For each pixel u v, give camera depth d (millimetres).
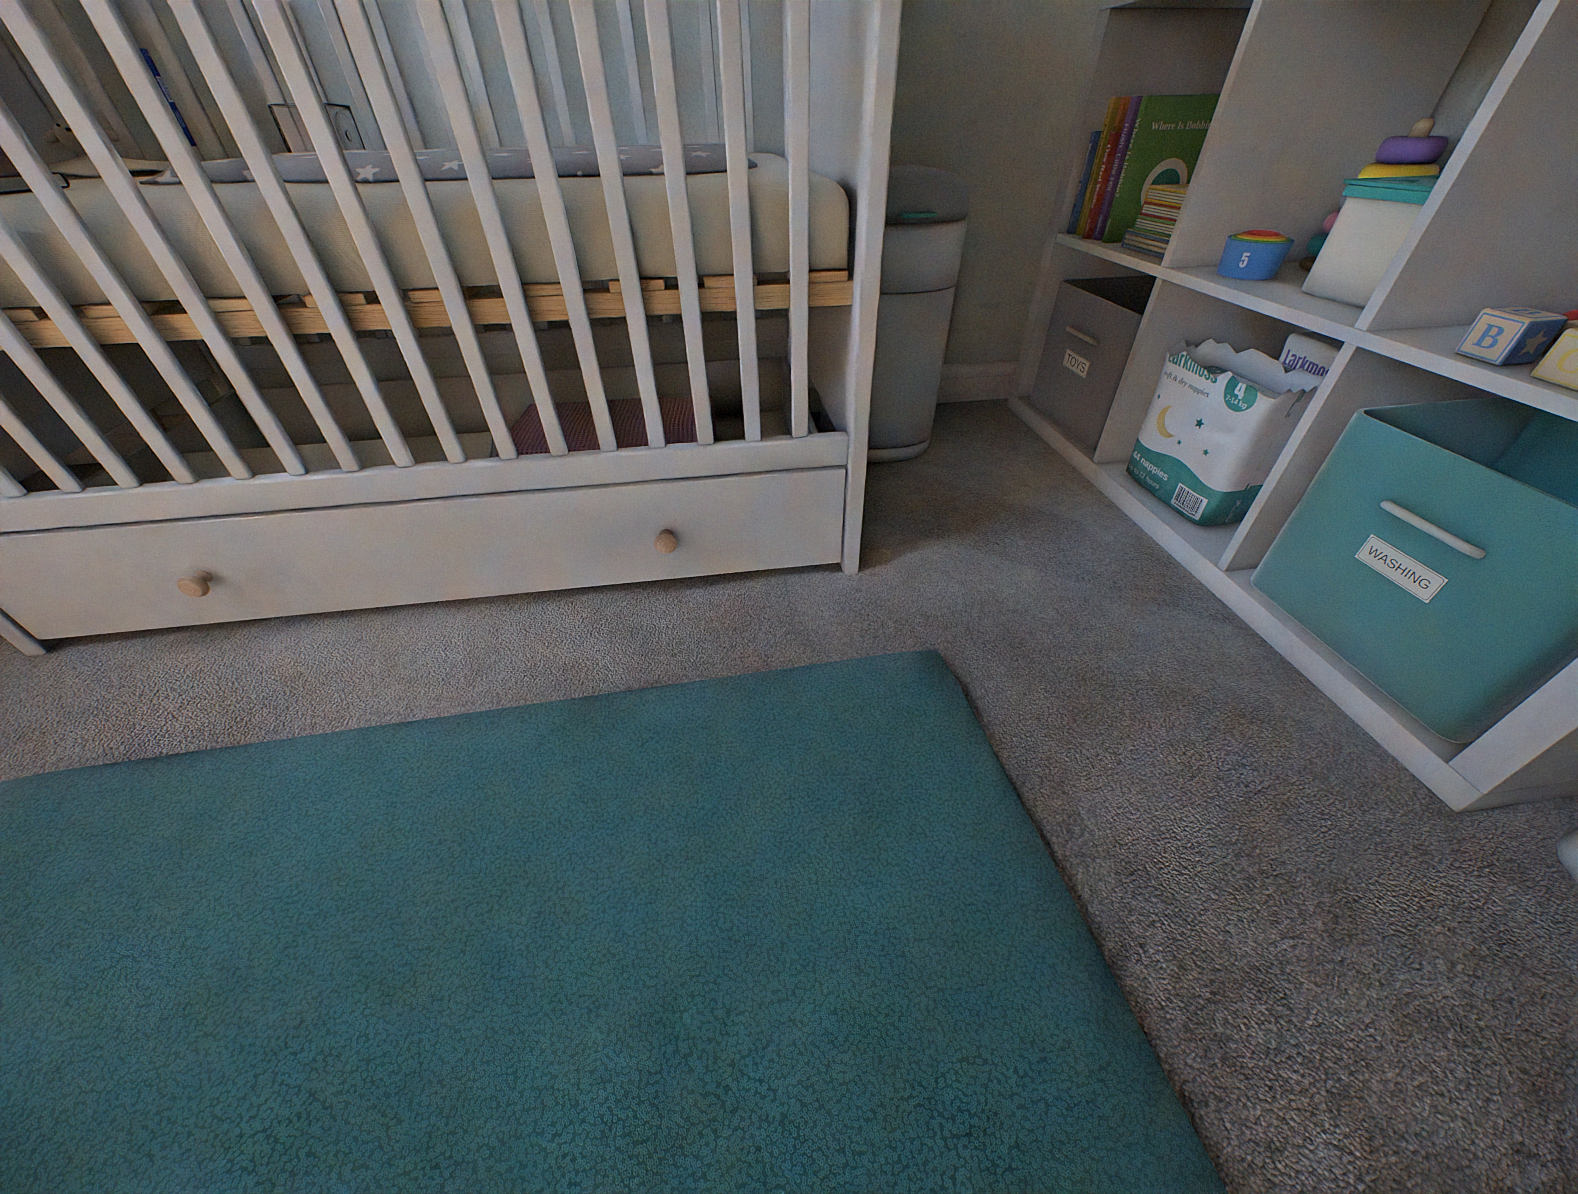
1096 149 1122
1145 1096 445
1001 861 585
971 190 1241
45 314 630
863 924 542
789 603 912
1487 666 605
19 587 782
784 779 660
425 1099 450
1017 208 1275
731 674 798
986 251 1321
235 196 603
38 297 596
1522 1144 428
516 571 875
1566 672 533
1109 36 1032
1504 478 576
